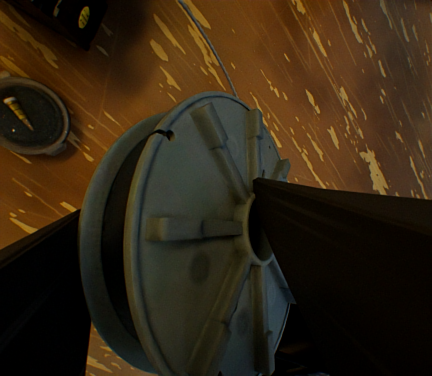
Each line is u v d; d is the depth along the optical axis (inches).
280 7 6.07
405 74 8.05
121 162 2.55
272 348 2.85
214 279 2.39
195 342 2.06
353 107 7.68
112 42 5.08
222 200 2.69
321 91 7.12
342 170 8.22
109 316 2.25
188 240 2.14
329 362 2.01
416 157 9.35
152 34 5.28
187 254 2.10
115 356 7.11
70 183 5.51
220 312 2.24
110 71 5.20
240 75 6.18
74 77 5.01
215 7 5.57
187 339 1.98
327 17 6.57
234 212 2.88
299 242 2.11
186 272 2.07
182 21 5.42
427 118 8.98
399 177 9.32
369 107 7.90
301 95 6.93
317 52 6.75
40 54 4.73
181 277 2.01
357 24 6.94
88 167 5.55
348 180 8.44
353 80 7.41
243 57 6.09
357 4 6.77
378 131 8.32
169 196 2.01
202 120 2.36
